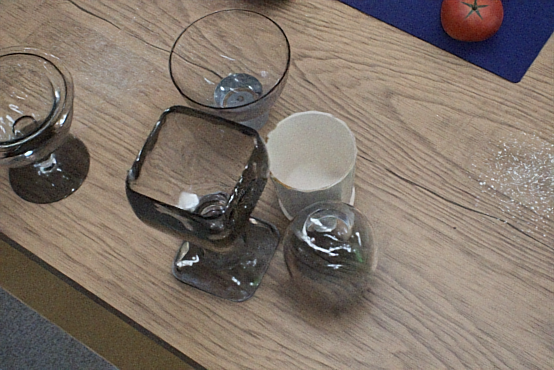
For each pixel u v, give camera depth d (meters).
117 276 0.985
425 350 0.914
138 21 1.139
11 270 1.856
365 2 1.112
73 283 1.004
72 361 1.893
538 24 1.072
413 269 0.954
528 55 1.054
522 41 1.064
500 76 1.047
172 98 1.081
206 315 0.955
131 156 1.051
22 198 1.041
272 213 1.000
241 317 0.950
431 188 0.994
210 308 0.958
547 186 0.981
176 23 1.131
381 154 1.019
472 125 1.024
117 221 1.015
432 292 0.941
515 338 0.910
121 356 1.750
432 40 1.077
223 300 0.960
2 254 1.875
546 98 1.029
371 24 1.100
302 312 0.945
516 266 0.944
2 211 1.036
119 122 1.074
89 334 1.777
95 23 1.144
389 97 1.051
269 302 0.954
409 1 1.106
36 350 1.912
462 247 0.959
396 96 1.051
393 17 1.098
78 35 1.138
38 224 1.024
